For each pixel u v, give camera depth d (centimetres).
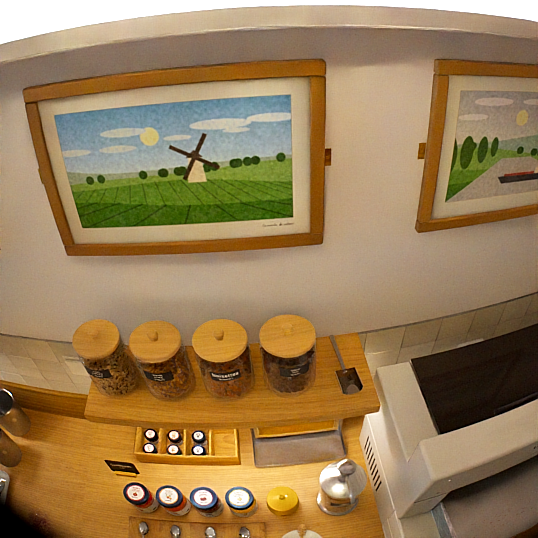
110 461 79.8
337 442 97.3
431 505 56.5
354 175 72.7
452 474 46.7
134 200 68.1
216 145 65.8
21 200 66.3
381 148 71.1
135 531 63.6
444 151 71.6
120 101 60.5
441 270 86.0
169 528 66.7
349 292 84.8
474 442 51.4
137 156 64.8
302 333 72.0
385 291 86.2
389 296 87.1
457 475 47.3
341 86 65.5
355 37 62.3
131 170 65.7
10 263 72.0
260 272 79.4
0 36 53.1
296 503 72.8
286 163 68.7
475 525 53.0
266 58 62.1
